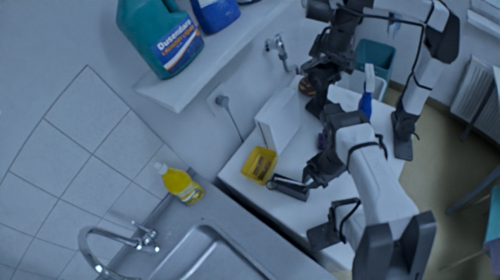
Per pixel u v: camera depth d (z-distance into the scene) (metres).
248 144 0.798
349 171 0.286
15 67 0.295
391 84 1.339
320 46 0.401
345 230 0.353
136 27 0.308
